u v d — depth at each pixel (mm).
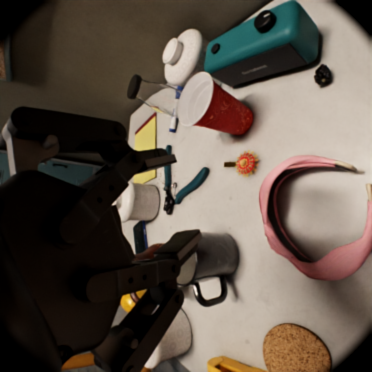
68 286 78
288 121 286
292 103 284
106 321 86
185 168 476
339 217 222
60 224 74
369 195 172
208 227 392
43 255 73
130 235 685
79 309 79
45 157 88
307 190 256
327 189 236
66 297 76
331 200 231
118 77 594
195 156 451
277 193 289
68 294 77
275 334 254
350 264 176
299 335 229
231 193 357
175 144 524
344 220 217
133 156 121
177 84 392
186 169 472
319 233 237
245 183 335
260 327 279
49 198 80
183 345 373
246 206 329
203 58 360
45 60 504
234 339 311
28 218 72
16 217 69
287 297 256
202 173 405
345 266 179
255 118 334
